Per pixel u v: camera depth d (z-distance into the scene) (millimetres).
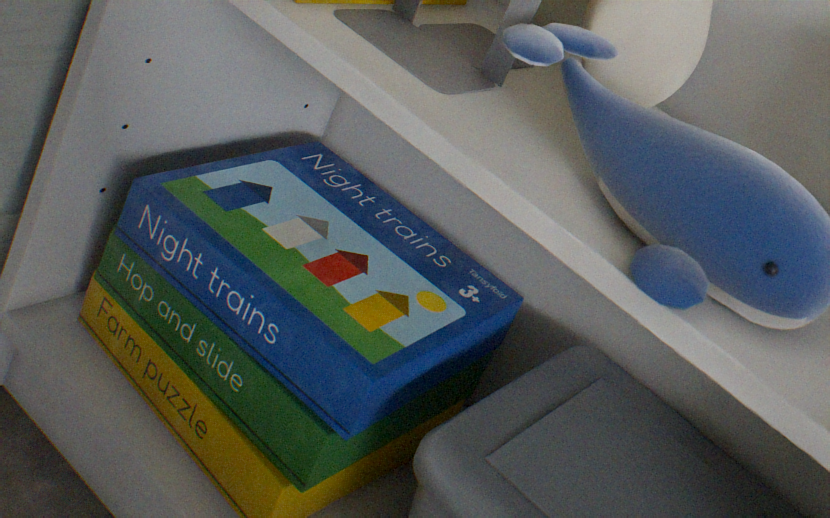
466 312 794
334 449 699
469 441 662
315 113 982
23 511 737
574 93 612
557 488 657
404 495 805
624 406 773
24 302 799
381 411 709
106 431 734
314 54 635
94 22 724
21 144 787
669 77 726
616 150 580
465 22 803
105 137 780
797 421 496
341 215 838
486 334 817
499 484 639
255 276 714
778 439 797
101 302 795
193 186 778
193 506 707
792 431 498
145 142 817
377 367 686
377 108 613
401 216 881
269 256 742
